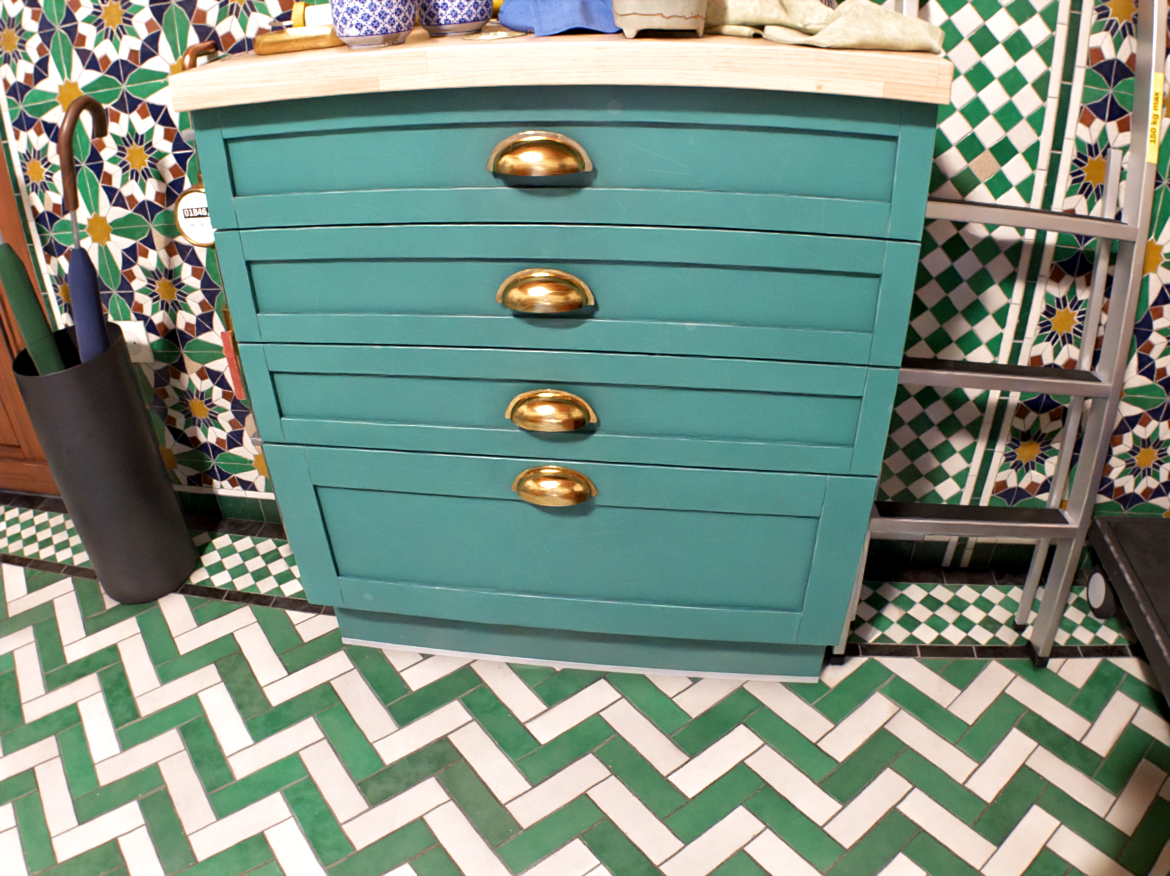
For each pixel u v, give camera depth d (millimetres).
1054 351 1148
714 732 1127
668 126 736
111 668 1215
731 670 1203
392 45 726
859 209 746
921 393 1223
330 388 947
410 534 1056
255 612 1341
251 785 1043
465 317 865
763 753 1091
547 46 673
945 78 638
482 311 868
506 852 970
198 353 1355
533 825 1005
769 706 1163
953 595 1339
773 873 930
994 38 920
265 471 1482
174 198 1196
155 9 1024
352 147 782
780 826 989
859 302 806
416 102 743
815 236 767
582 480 956
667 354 865
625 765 1085
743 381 865
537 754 1103
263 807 1013
